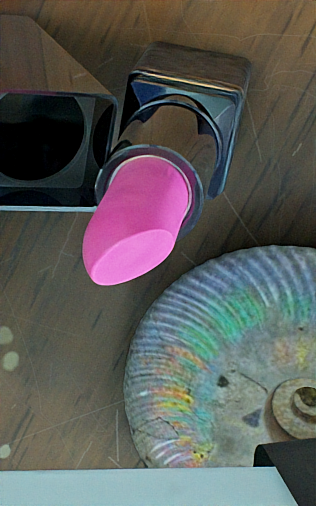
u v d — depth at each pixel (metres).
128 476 0.097
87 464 0.270
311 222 0.239
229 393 0.236
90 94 0.186
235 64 0.220
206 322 0.234
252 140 0.234
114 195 0.160
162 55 0.217
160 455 0.251
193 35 0.228
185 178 0.176
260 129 0.233
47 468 0.272
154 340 0.241
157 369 0.242
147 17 0.228
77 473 0.097
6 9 0.231
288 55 0.226
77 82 0.190
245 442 0.238
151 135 0.177
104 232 0.150
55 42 0.213
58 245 0.250
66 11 0.230
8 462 0.274
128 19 0.228
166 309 0.239
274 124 0.232
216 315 0.233
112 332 0.256
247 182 0.238
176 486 0.095
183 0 0.225
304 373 0.231
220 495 0.094
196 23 0.227
